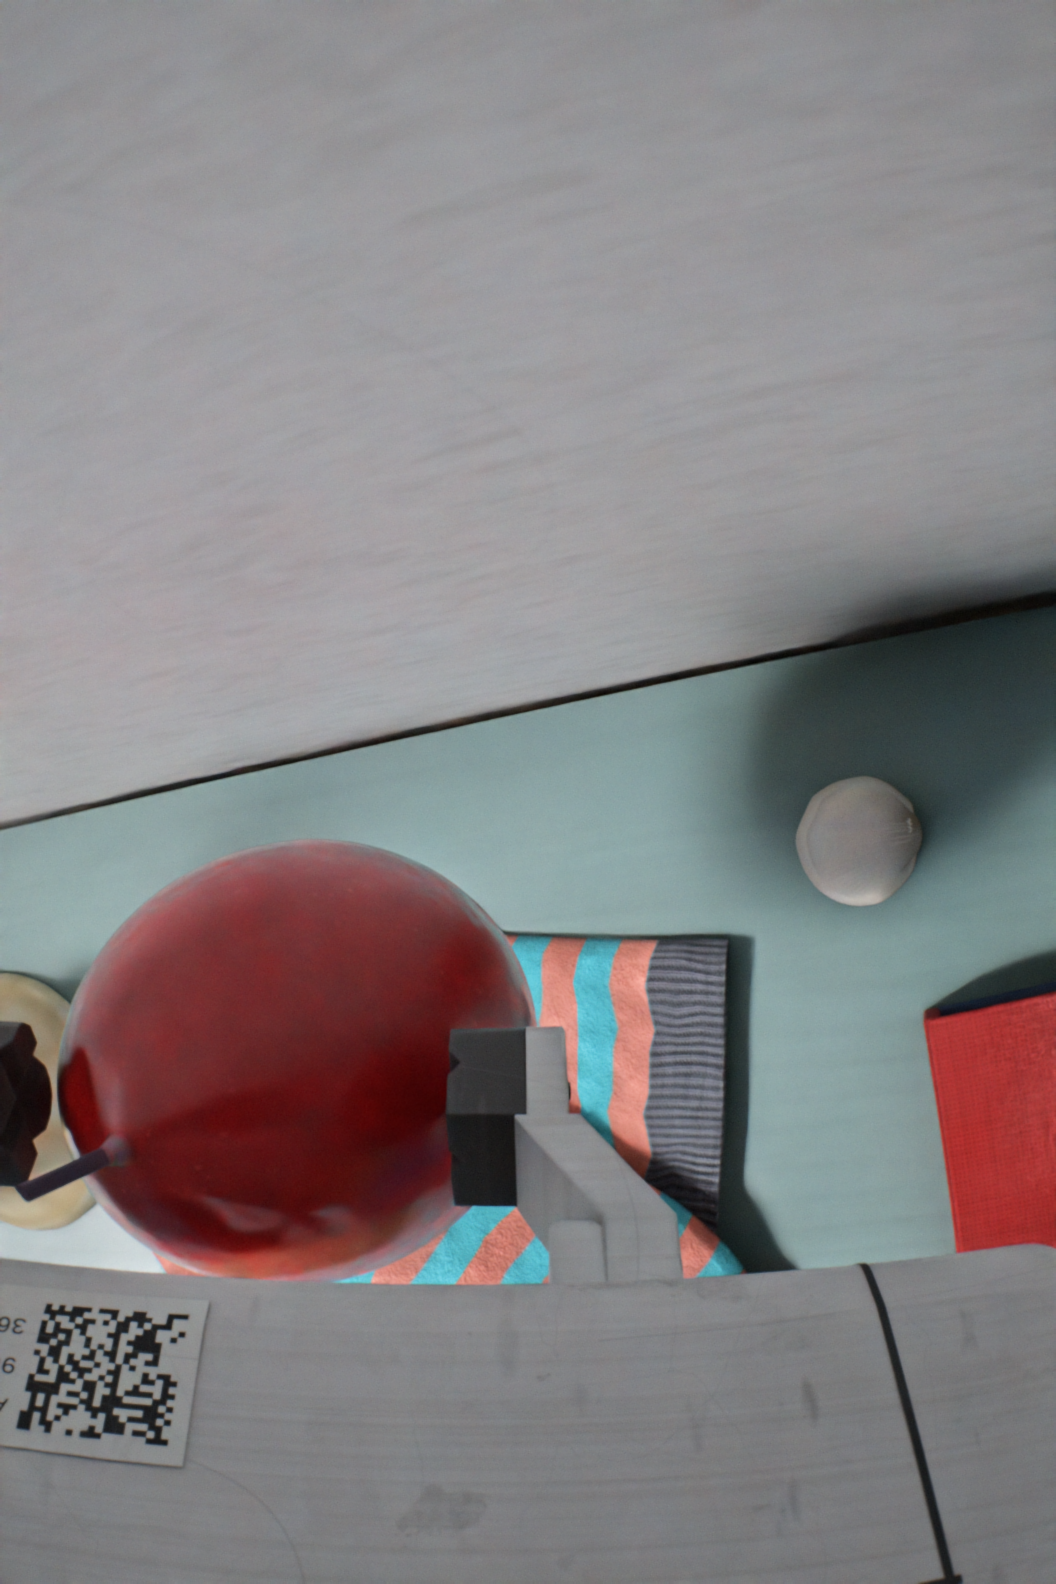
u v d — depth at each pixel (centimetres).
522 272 10.9
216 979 15.2
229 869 17.4
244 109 7.8
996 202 10.1
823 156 9.3
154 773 33.4
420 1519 8.8
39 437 12.4
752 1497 8.8
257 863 17.5
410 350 12.2
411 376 12.8
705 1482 9.0
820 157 9.3
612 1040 28.8
